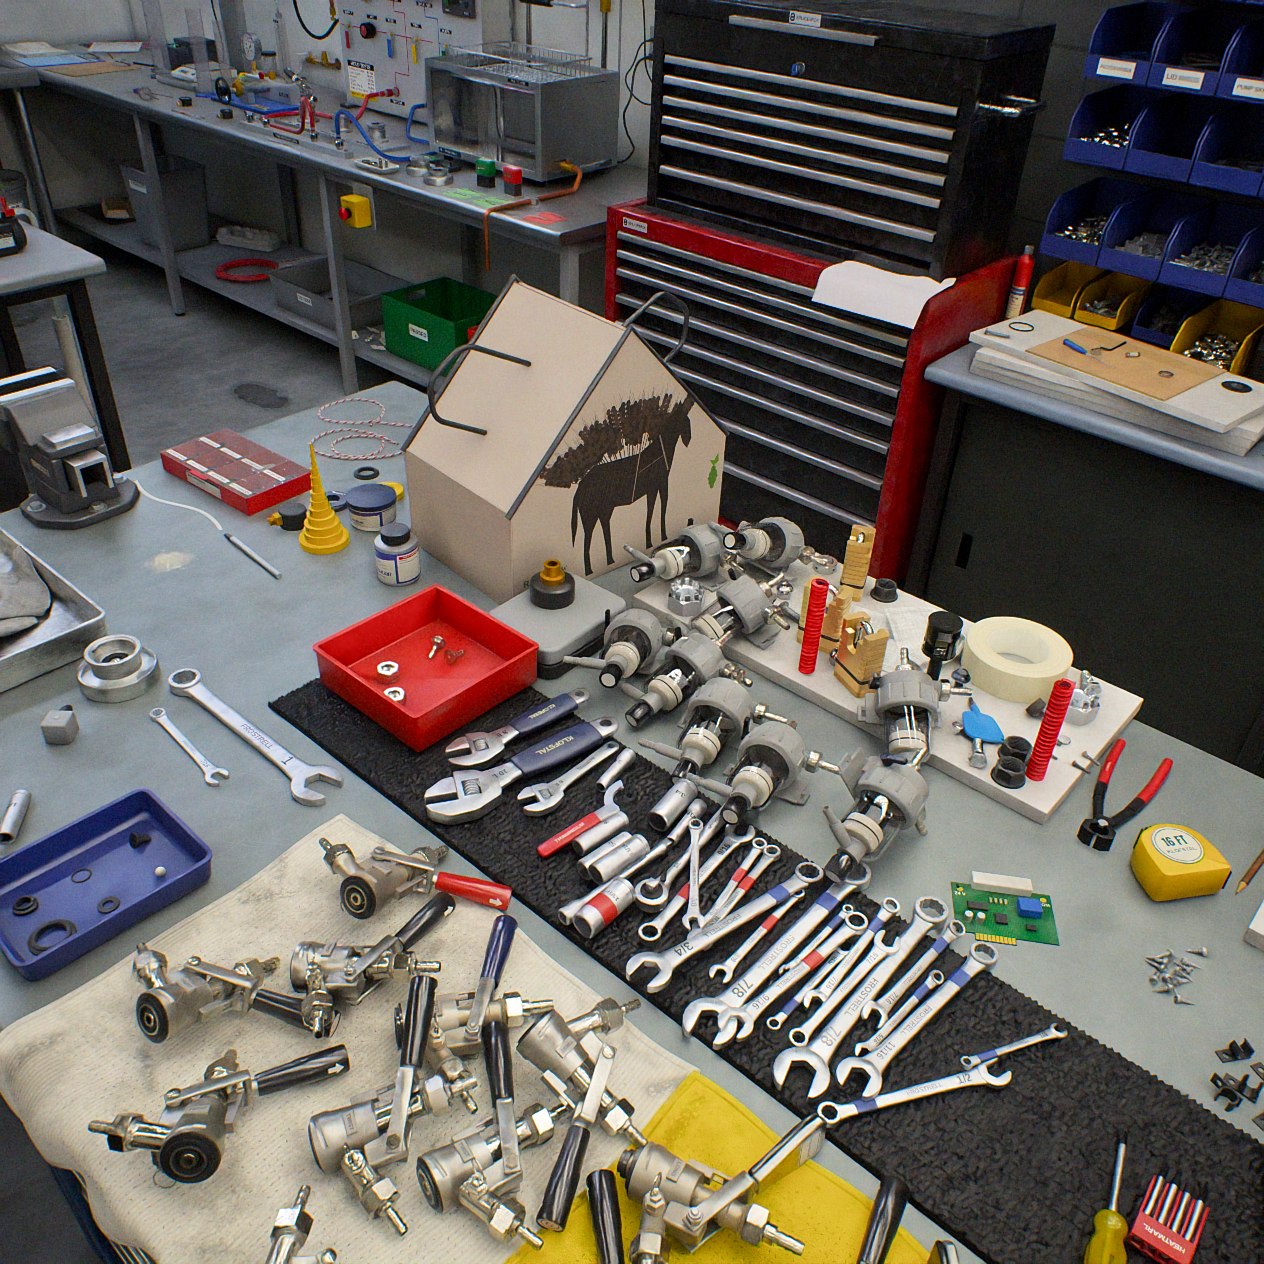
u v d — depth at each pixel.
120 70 4.731
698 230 2.853
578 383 1.442
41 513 1.657
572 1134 0.880
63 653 1.376
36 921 1.062
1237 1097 0.953
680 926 1.085
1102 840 1.191
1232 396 2.314
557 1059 0.905
